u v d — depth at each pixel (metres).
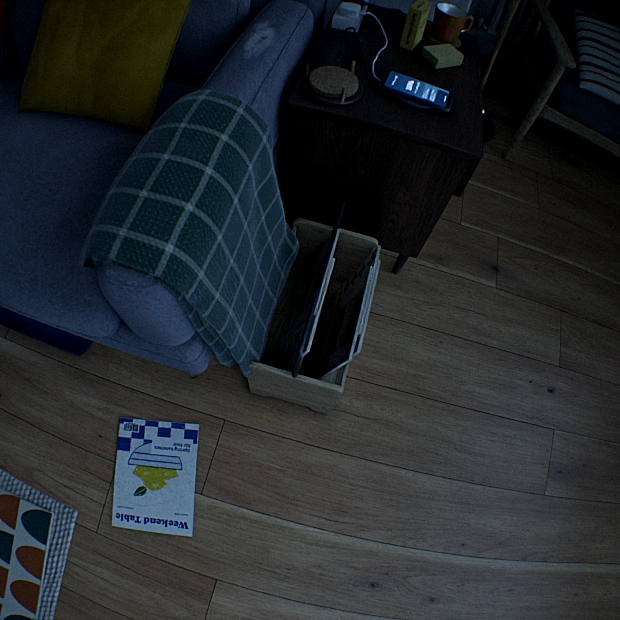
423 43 0.888
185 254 0.556
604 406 1.138
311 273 1.037
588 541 0.970
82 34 0.736
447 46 0.842
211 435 1.059
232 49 0.743
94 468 1.001
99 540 0.929
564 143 1.591
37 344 1.114
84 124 0.856
